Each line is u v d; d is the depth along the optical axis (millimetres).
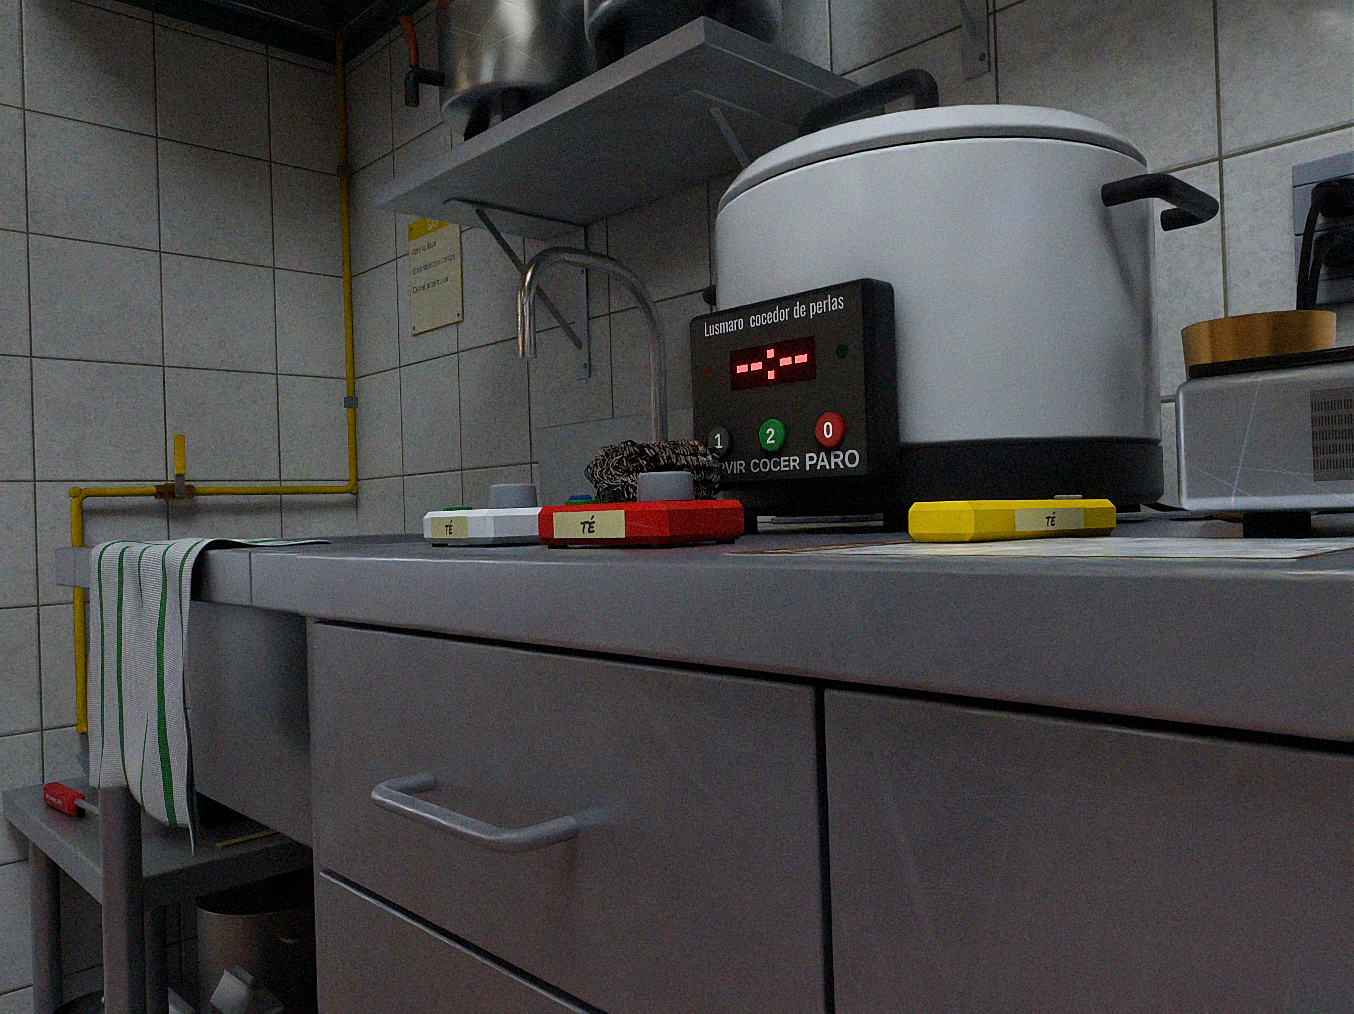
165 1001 1205
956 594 297
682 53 933
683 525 478
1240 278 853
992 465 607
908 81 681
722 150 1187
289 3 1911
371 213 1948
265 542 869
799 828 353
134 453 1743
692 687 390
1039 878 289
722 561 366
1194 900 259
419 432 1834
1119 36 921
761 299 679
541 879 463
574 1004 451
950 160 610
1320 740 249
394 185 1320
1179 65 885
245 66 1892
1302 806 241
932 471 612
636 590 399
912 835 320
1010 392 608
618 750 422
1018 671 283
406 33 1261
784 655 345
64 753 1659
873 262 623
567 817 445
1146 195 601
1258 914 248
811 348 617
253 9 1867
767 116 1085
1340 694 227
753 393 652
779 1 1088
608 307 1446
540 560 445
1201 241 874
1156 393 672
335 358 1997
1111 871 274
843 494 634
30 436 1638
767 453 644
